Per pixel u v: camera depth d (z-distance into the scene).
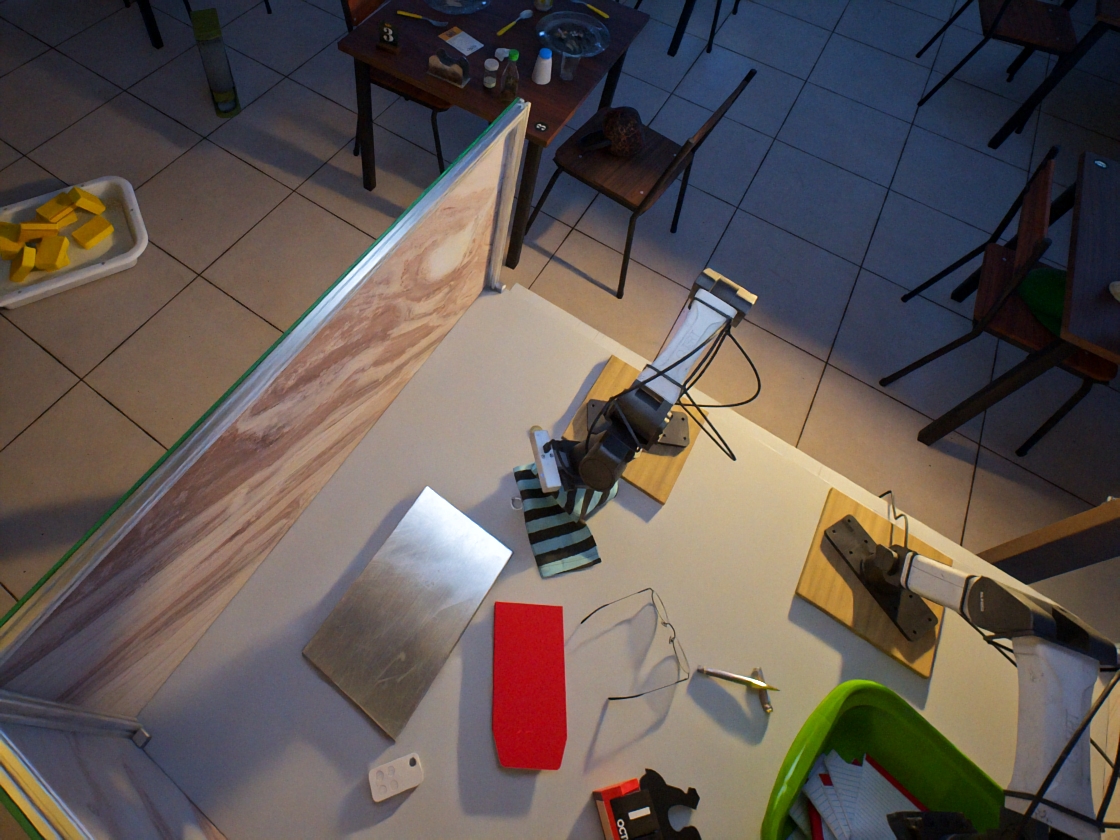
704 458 1.359
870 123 3.325
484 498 1.292
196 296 2.547
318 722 1.071
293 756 1.044
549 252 2.748
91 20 3.532
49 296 2.518
